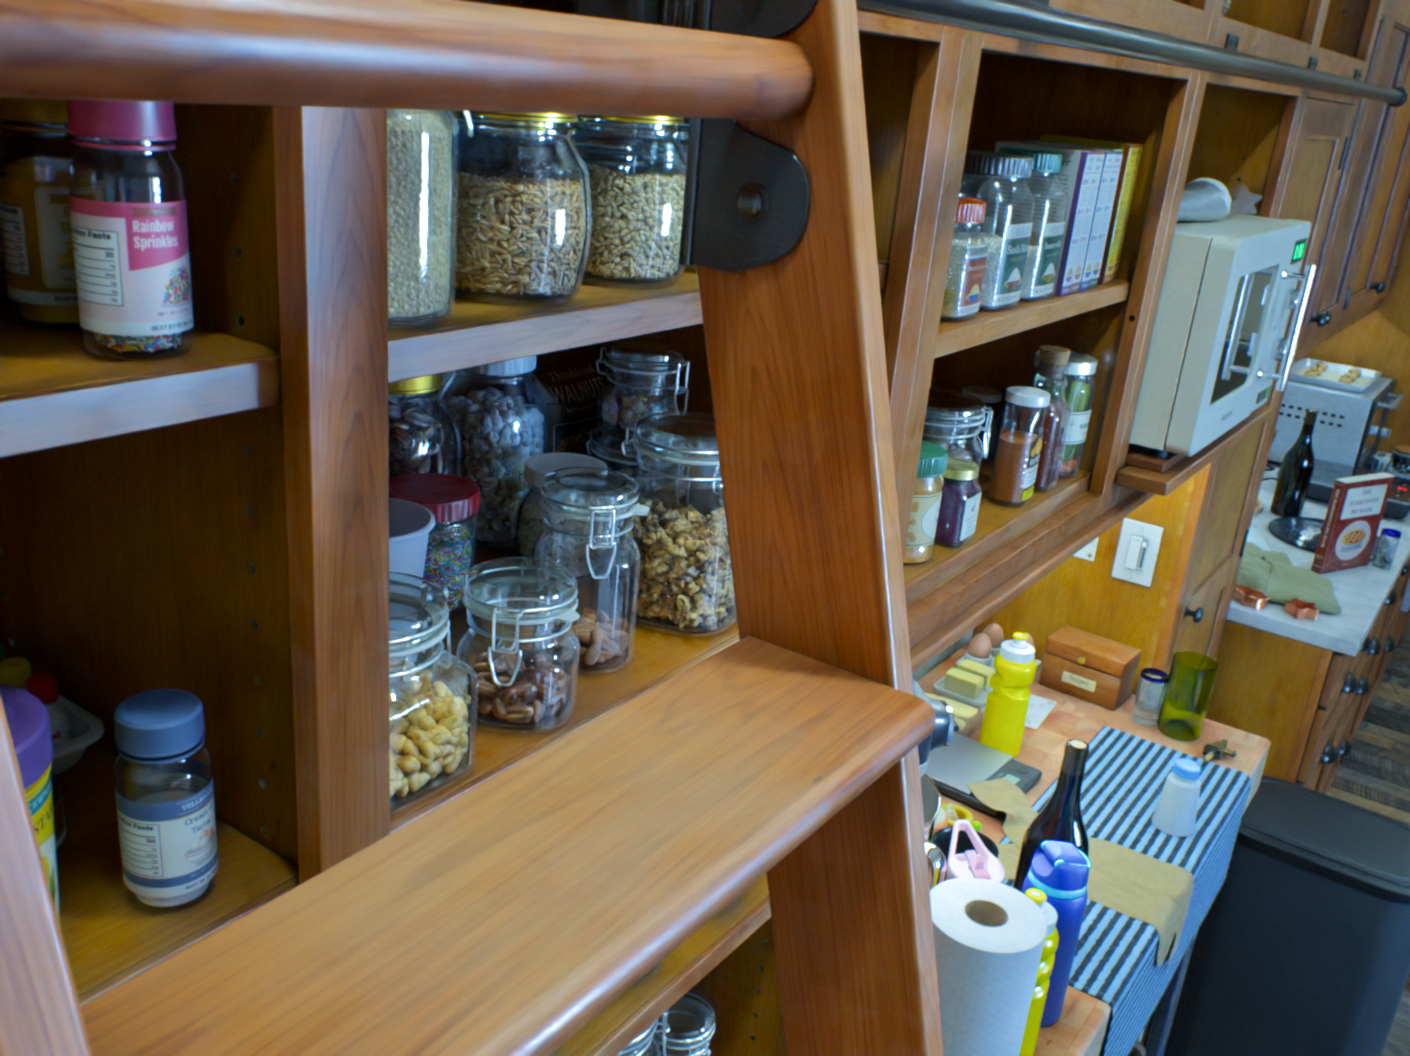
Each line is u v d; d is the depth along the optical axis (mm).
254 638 659
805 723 535
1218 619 2743
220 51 302
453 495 966
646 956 399
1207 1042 2620
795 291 552
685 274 888
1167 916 1730
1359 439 3810
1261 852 2454
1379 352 4131
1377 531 3126
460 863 424
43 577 771
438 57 356
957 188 1057
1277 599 2851
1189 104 1532
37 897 262
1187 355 1665
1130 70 1328
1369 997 2408
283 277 552
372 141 553
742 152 547
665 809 465
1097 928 1689
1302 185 2254
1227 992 2567
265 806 693
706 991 1395
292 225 540
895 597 572
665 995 1071
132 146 511
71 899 645
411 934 389
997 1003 1285
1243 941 2520
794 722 535
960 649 2487
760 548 597
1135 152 1522
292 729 660
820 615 587
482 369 1078
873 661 577
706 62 459
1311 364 4162
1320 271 2921
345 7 332
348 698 634
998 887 1364
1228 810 2005
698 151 559
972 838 1556
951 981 1290
